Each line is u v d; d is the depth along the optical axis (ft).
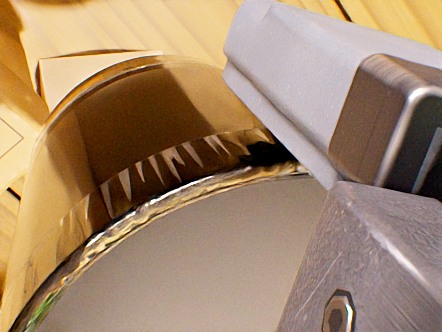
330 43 0.300
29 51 1.027
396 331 0.196
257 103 0.349
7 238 1.150
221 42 1.090
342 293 0.220
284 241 0.448
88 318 0.437
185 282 0.442
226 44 0.389
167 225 0.430
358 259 0.216
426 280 0.191
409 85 0.244
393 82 0.250
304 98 0.305
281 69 0.327
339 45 0.295
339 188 0.233
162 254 0.434
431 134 0.246
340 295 0.220
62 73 1.028
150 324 0.446
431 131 0.246
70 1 1.010
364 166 0.255
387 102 0.250
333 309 0.220
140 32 1.054
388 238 0.208
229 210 0.435
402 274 0.198
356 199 0.226
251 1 0.393
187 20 1.063
